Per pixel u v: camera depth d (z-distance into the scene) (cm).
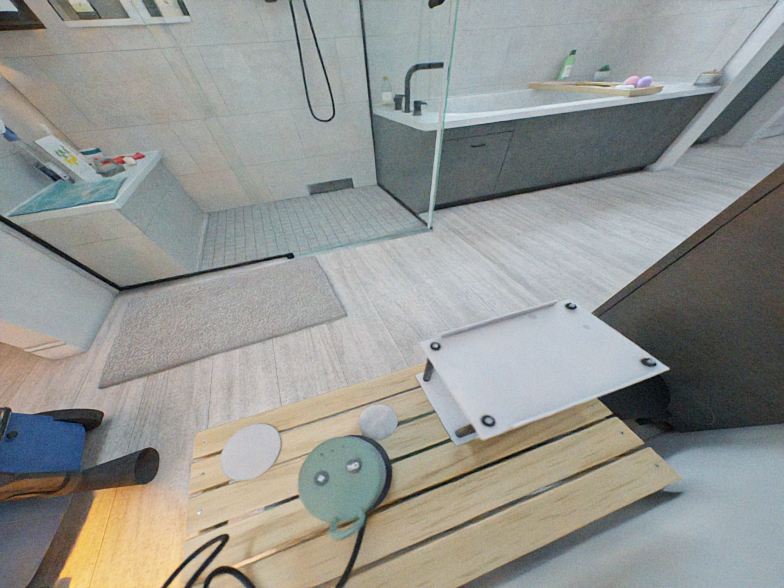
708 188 159.2
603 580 22.5
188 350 88.3
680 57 150.4
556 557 28.3
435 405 39.9
